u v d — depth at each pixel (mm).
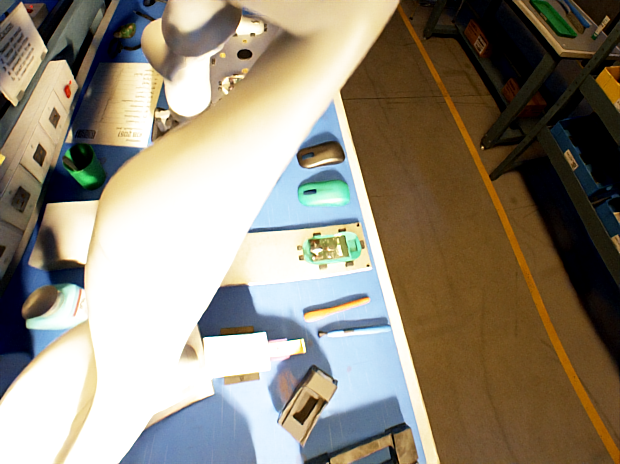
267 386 464
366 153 1911
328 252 641
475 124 2233
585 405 1166
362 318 577
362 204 752
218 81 867
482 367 1208
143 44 367
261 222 675
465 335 1300
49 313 401
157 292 155
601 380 1236
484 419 1079
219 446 403
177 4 204
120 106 781
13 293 468
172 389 332
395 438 422
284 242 648
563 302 1456
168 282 154
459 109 2300
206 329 506
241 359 433
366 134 2003
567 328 1366
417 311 1357
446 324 1328
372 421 454
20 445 198
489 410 1101
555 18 1654
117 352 167
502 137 2025
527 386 1176
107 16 1001
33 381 212
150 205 151
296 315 560
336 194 729
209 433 409
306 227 688
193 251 154
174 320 171
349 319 572
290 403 429
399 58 2544
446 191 1834
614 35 1150
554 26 1534
